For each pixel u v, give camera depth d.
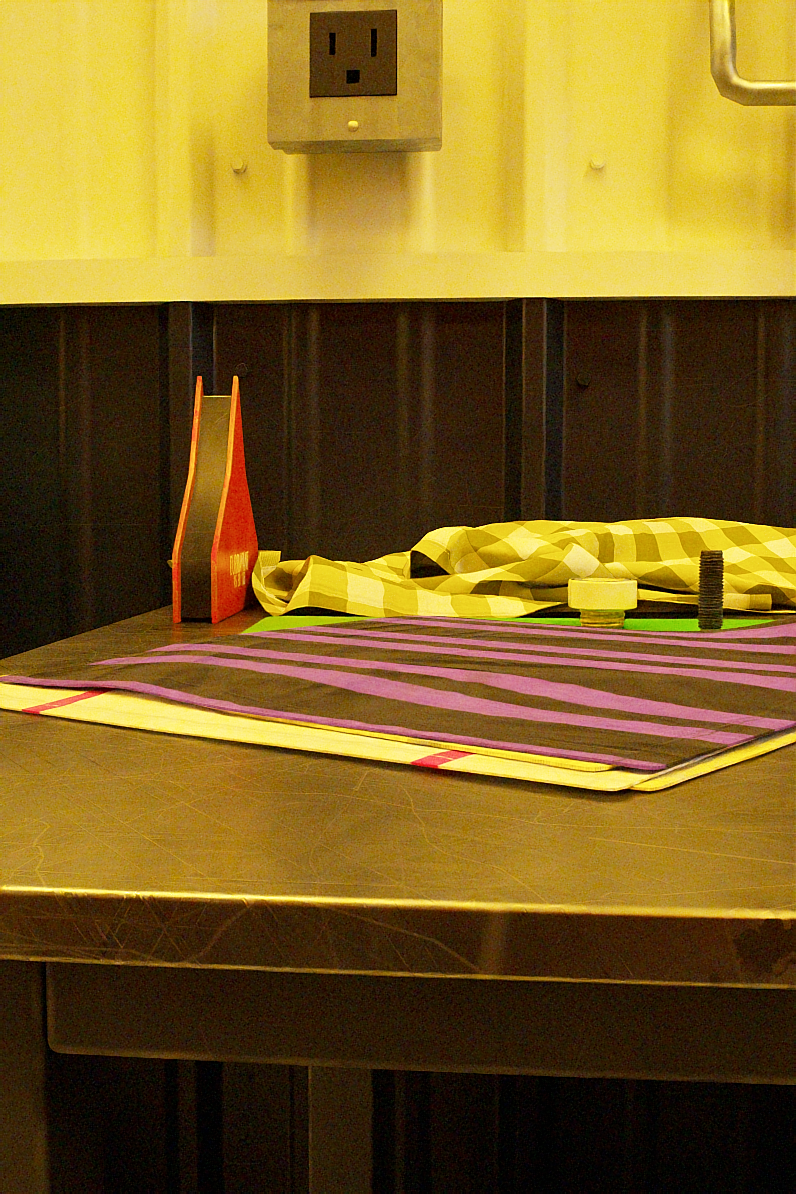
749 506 0.925
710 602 0.544
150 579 0.970
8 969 0.282
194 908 0.215
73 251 0.956
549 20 0.899
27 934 0.218
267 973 0.277
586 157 0.920
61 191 0.955
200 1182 0.980
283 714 0.354
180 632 0.590
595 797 0.282
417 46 0.861
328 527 0.955
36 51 0.951
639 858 0.236
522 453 0.920
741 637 0.484
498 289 0.911
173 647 0.469
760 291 0.894
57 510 0.973
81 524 0.969
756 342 0.917
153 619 0.646
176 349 0.937
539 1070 0.273
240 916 0.214
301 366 0.946
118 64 0.946
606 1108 0.964
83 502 0.968
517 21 0.907
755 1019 0.268
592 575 0.681
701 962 0.208
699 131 0.911
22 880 0.221
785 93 0.867
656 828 0.256
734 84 0.869
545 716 0.352
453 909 0.211
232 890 0.217
